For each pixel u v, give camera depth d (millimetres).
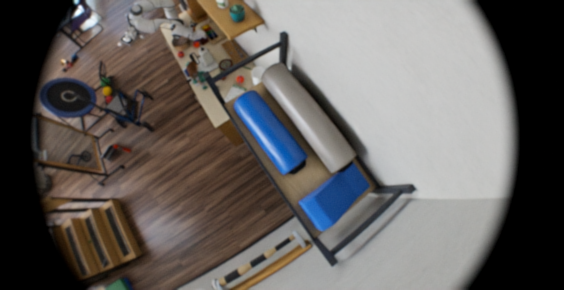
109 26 2880
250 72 1483
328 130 772
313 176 862
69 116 1733
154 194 1999
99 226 1637
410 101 439
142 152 2141
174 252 1818
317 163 879
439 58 302
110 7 3099
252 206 1984
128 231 1809
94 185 2000
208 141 2186
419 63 354
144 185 2026
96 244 1519
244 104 879
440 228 388
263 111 868
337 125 902
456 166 388
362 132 739
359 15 418
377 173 803
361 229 600
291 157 804
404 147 555
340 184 809
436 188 495
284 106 861
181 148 2160
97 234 1554
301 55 806
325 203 733
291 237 943
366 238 633
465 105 298
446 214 413
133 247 1723
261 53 805
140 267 1740
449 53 275
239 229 1913
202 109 2304
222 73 773
